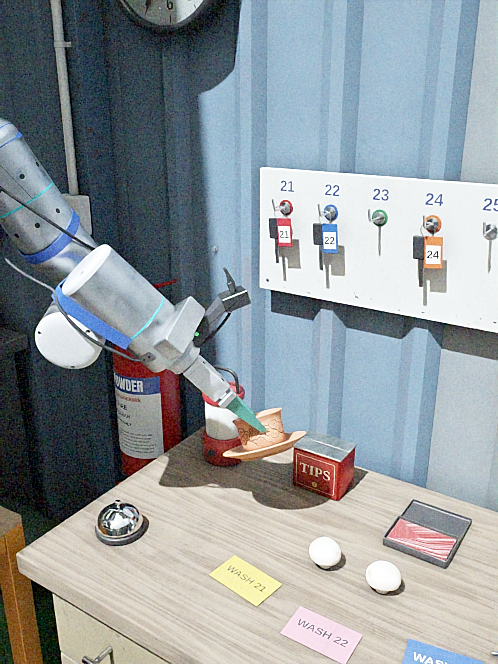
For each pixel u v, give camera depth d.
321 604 0.974
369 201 1.140
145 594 0.994
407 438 1.258
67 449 1.958
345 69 1.113
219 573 1.033
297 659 0.881
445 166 1.067
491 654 0.882
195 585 1.012
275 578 1.026
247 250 1.338
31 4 1.506
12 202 0.958
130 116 1.437
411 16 1.049
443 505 1.201
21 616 1.164
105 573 1.037
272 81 1.220
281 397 1.434
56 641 1.635
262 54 1.207
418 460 1.266
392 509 1.191
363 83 1.125
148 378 1.401
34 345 1.868
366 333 1.267
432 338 1.177
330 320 1.276
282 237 1.226
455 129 1.049
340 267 1.211
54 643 1.631
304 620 0.942
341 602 0.978
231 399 1.025
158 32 1.248
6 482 1.915
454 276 1.095
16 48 1.576
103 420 1.617
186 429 1.601
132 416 1.437
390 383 1.270
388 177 1.110
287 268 1.277
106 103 1.394
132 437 1.457
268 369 1.431
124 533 1.095
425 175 1.094
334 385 1.327
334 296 1.237
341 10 1.085
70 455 1.959
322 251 1.194
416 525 1.125
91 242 1.049
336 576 1.029
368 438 1.337
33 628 1.197
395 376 1.259
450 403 1.213
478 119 1.040
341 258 1.204
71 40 1.308
